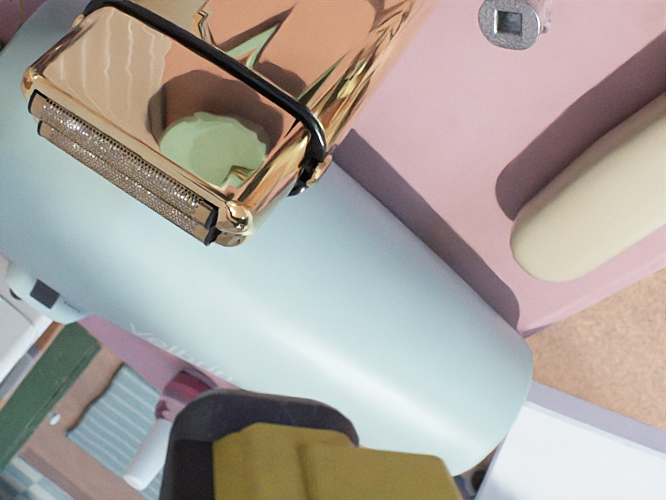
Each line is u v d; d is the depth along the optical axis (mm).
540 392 283
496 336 265
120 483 3000
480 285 290
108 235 229
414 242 265
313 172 173
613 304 1297
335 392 251
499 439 260
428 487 54
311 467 54
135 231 228
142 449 404
